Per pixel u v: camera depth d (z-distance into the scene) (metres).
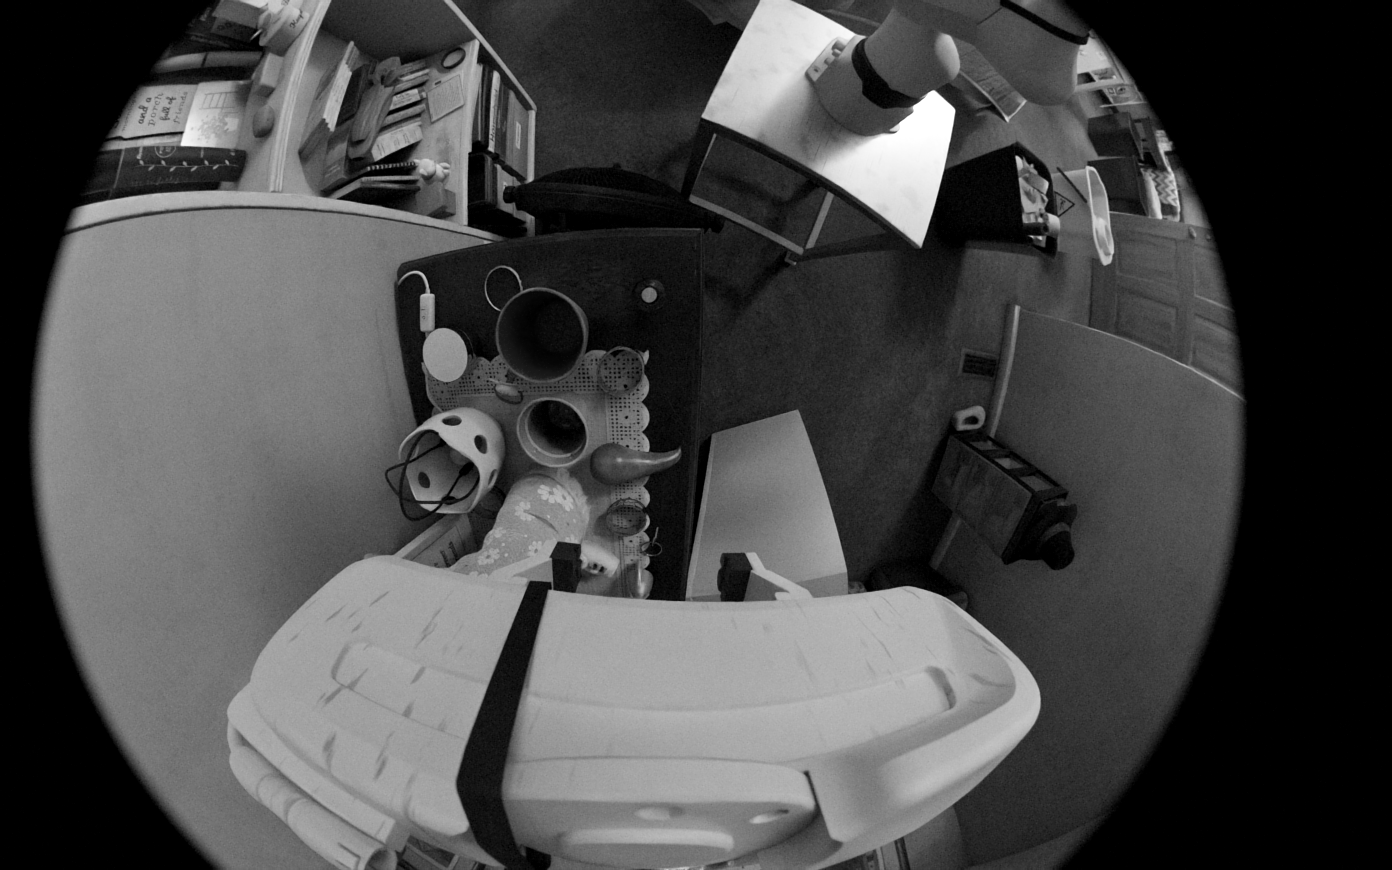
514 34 0.682
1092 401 0.536
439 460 0.488
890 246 0.479
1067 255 0.744
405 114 0.425
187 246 0.087
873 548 1.562
